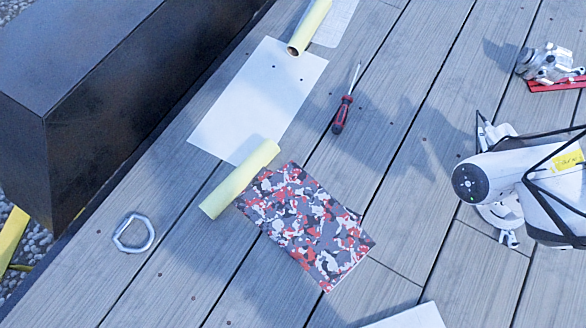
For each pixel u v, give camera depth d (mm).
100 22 673
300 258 688
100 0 698
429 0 1004
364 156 791
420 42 935
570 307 656
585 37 946
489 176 481
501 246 706
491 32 953
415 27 959
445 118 835
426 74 890
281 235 704
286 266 690
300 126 826
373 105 850
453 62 908
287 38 943
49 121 595
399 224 726
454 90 870
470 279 679
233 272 687
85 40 653
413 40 938
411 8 990
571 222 410
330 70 896
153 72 768
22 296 700
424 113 841
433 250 703
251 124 828
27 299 664
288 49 901
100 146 732
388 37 943
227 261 694
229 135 815
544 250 702
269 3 1051
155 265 691
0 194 1339
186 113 842
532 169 423
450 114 840
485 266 689
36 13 684
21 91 604
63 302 662
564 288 671
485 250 703
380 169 778
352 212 734
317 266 686
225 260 695
